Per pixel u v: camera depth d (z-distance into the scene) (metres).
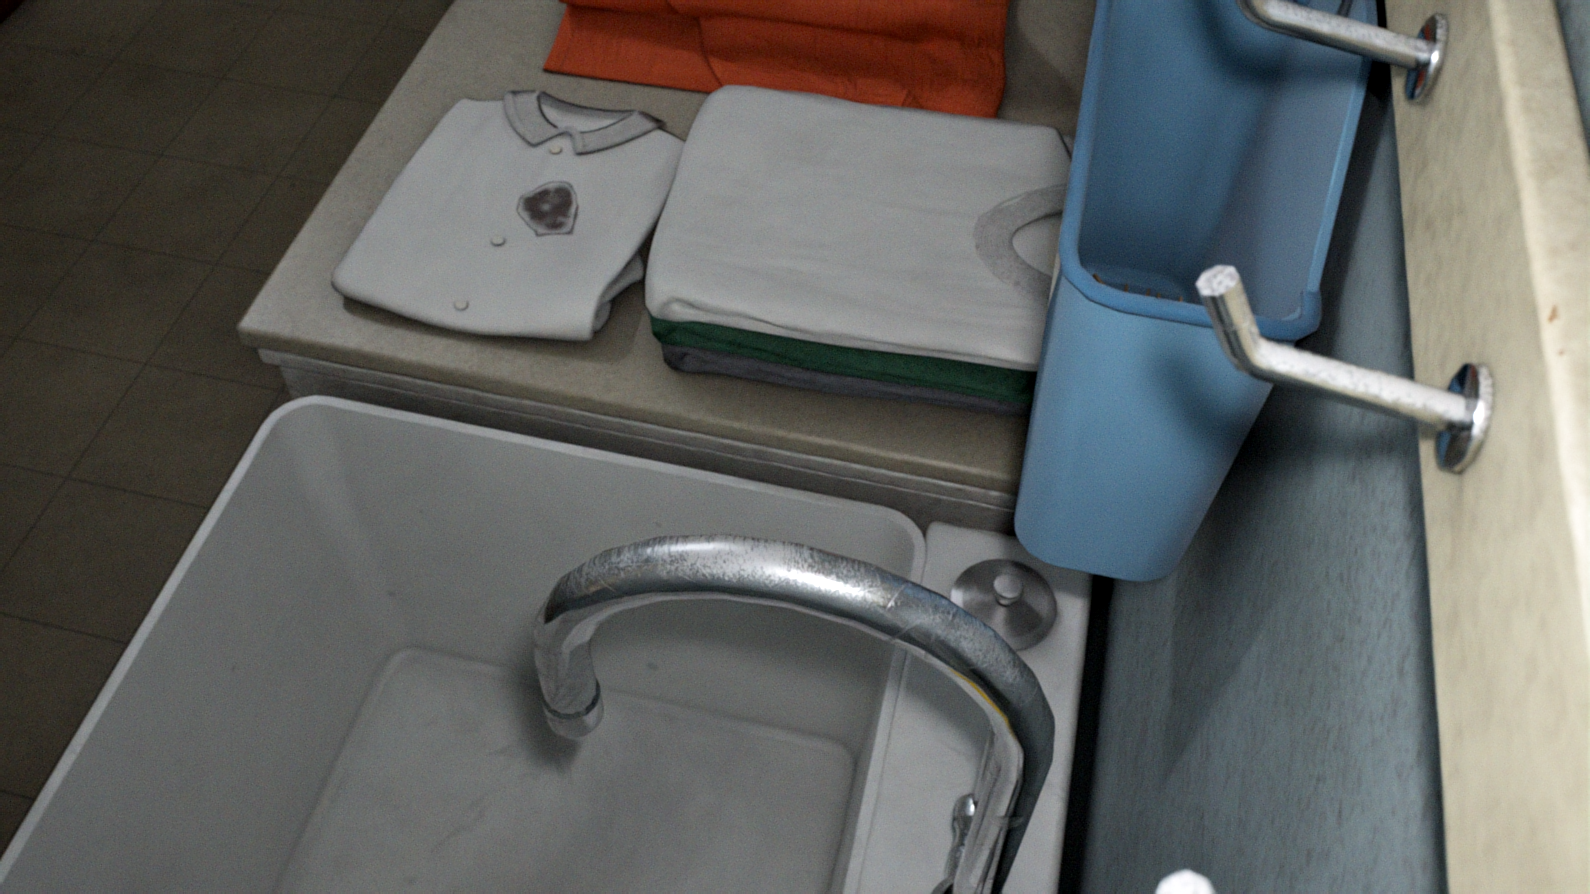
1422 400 0.265
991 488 0.920
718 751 1.148
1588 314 0.242
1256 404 0.489
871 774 0.806
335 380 0.994
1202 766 0.528
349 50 2.659
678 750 1.148
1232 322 0.259
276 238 2.329
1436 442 0.286
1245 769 0.460
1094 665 0.927
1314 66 0.511
